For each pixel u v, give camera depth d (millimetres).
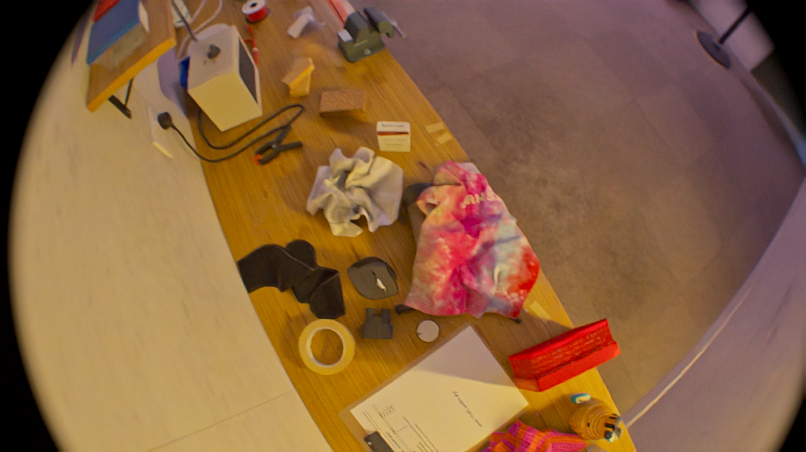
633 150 1655
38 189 203
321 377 698
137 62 336
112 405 214
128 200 398
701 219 1586
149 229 434
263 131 812
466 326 722
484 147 1629
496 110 1674
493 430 677
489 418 682
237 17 910
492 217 758
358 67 853
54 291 197
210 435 339
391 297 735
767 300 1170
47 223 211
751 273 1521
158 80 671
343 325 717
